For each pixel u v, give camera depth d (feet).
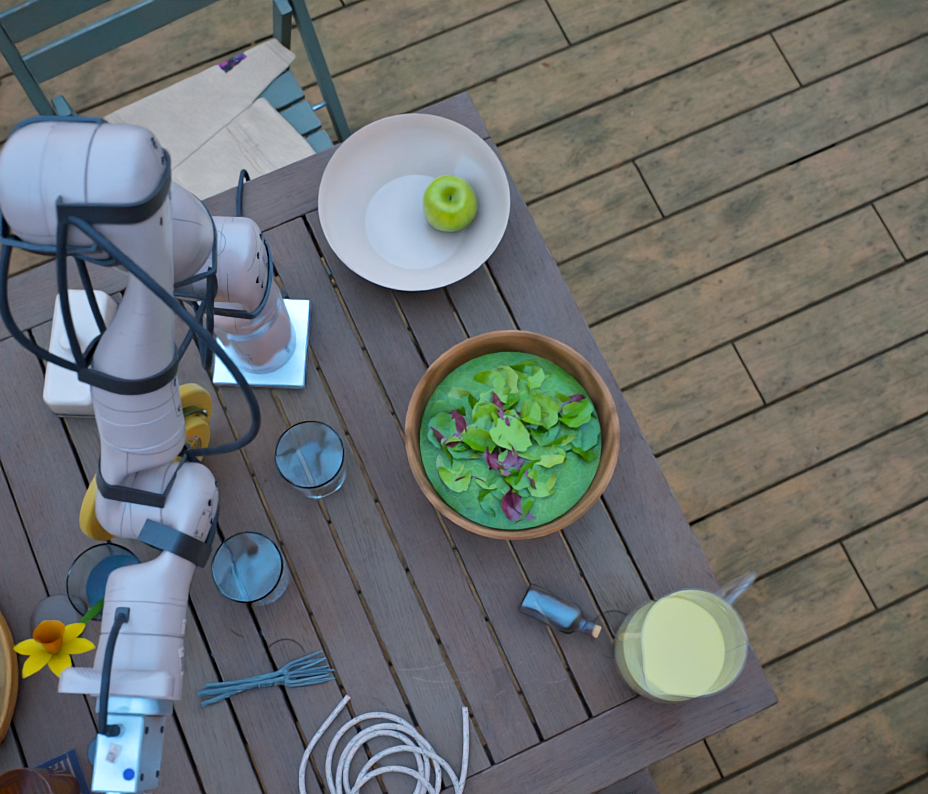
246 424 4.971
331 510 4.875
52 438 4.954
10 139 2.623
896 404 7.515
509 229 5.210
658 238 7.815
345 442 4.953
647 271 7.752
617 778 4.594
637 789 5.486
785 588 7.200
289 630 4.746
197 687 4.684
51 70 5.572
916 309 7.686
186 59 8.165
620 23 8.248
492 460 4.653
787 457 7.421
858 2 8.296
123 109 6.361
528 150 7.987
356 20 8.251
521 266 5.164
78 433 4.960
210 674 4.697
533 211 7.865
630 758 4.614
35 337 5.073
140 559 4.819
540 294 5.129
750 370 7.573
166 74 8.134
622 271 7.752
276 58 6.438
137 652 3.164
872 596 7.189
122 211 2.601
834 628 7.137
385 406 4.996
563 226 7.837
